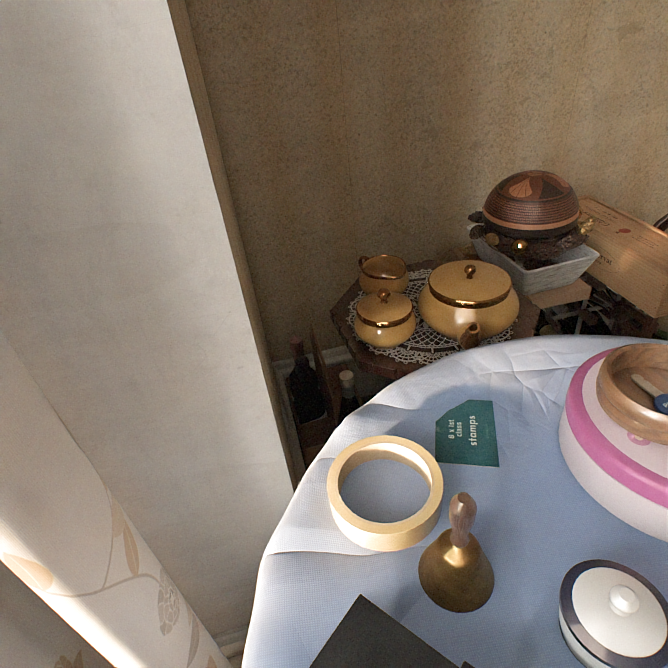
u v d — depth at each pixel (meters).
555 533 0.360
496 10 0.919
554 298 0.984
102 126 0.316
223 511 0.580
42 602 0.465
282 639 0.316
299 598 0.337
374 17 0.875
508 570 0.341
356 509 0.390
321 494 0.400
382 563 0.354
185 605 0.533
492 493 0.391
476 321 0.708
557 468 0.404
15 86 0.293
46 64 0.290
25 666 0.424
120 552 0.402
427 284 0.784
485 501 0.386
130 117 0.317
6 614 0.423
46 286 0.368
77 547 0.349
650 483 0.324
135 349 0.420
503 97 1.020
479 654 0.302
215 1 0.804
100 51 0.293
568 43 0.988
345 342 0.801
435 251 1.203
